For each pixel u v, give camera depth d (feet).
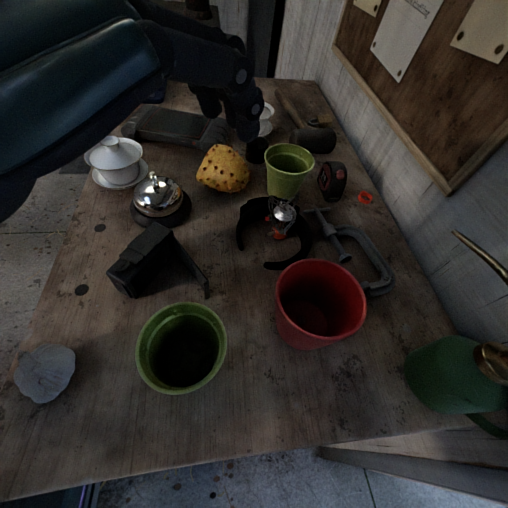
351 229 1.582
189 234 1.519
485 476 1.269
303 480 3.151
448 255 1.394
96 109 0.257
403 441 1.814
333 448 2.928
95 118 0.260
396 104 1.705
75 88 0.241
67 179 5.735
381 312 1.339
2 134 0.228
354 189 1.895
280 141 2.175
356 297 1.056
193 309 0.998
